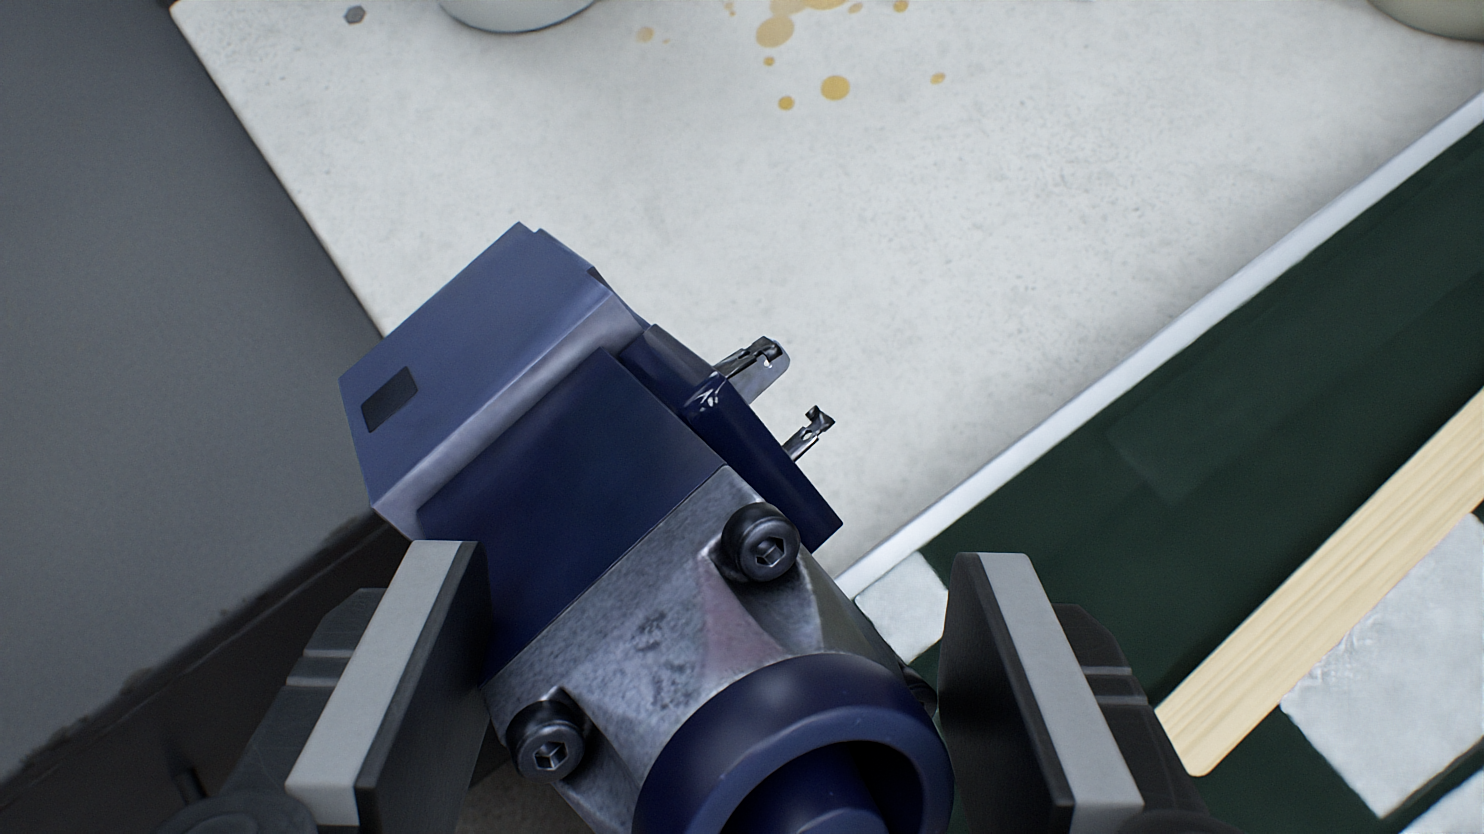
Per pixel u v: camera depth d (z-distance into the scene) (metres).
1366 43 0.344
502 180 0.374
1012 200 0.346
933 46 0.366
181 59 0.512
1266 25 0.351
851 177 0.356
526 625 0.111
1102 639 0.101
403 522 0.146
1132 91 0.351
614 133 0.374
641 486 0.117
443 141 0.382
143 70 0.514
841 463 0.328
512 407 0.147
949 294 0.339
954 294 0.339
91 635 0.433
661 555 0.106
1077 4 0.363
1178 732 0.256
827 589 0.104
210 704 0.484
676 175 0.365
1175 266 0.332
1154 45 0.355
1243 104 0.344
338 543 0.434
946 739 0.113
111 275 0.482
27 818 0.460
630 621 0.102
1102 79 0.354
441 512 0.141
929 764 0.096
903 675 0.117
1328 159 0.335
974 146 0.353
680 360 0.138
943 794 0.098
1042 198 0.344
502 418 0.147
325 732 0.082
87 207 0.495
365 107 0.391
